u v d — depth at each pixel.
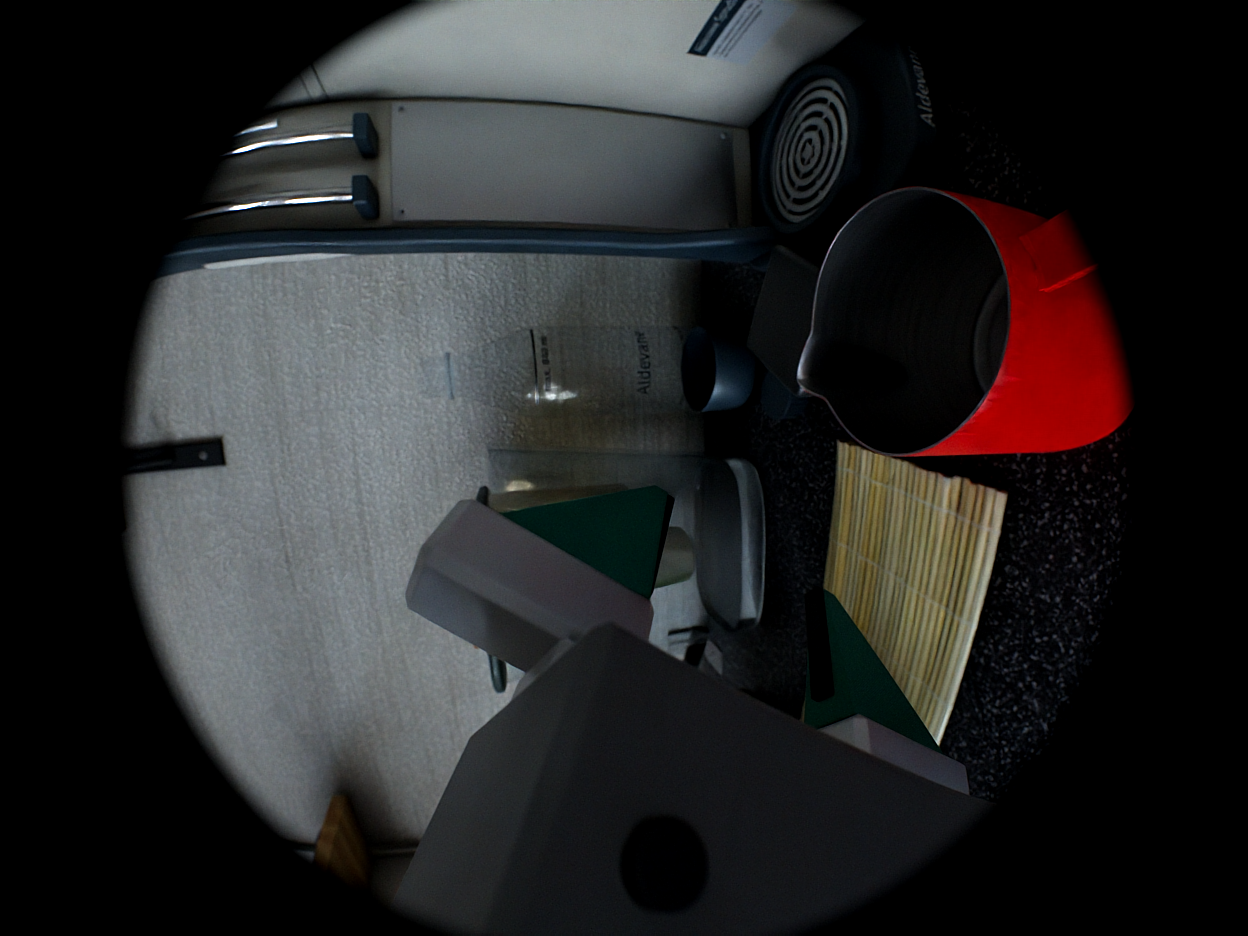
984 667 0.202
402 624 0.464
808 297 0.219
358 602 0.448
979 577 0.197
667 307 0.493
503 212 0.279
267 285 0.384
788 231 0.275
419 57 0.218
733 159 0.315
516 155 0.276
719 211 0.318
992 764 0.191
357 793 0.474
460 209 0.272
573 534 0.066
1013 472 0.186
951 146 0.190
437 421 0.446
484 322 0.444
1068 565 0.162
